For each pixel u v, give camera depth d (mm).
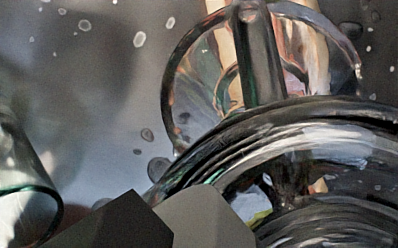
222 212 58
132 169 362
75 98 356
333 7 364
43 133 356
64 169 359
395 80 370
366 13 366
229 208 60
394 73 370
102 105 358
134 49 357
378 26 367
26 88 354
